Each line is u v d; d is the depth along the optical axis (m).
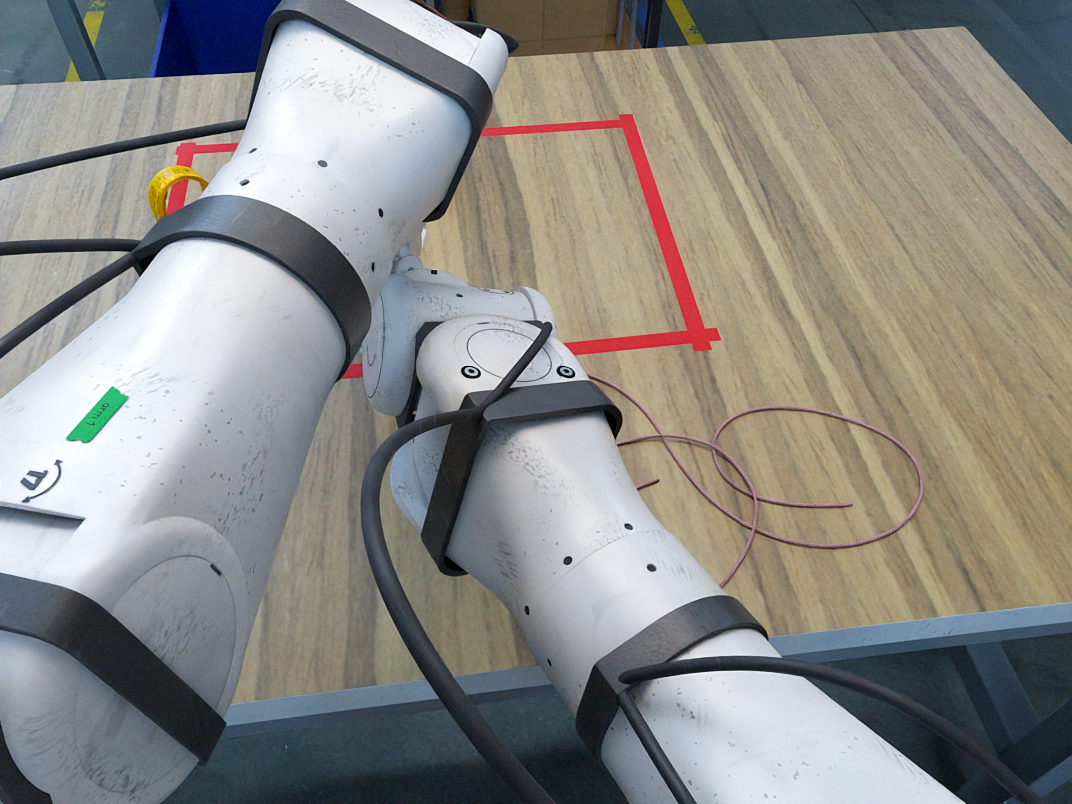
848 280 0.800
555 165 0.912
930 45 1.070
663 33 2.587
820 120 0.967
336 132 0.356
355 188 0.347
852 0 2.724
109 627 0.221
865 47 1.067
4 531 0.236
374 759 1.250
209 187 0.341
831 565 0.612
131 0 2.690
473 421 0.371
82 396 0.265
